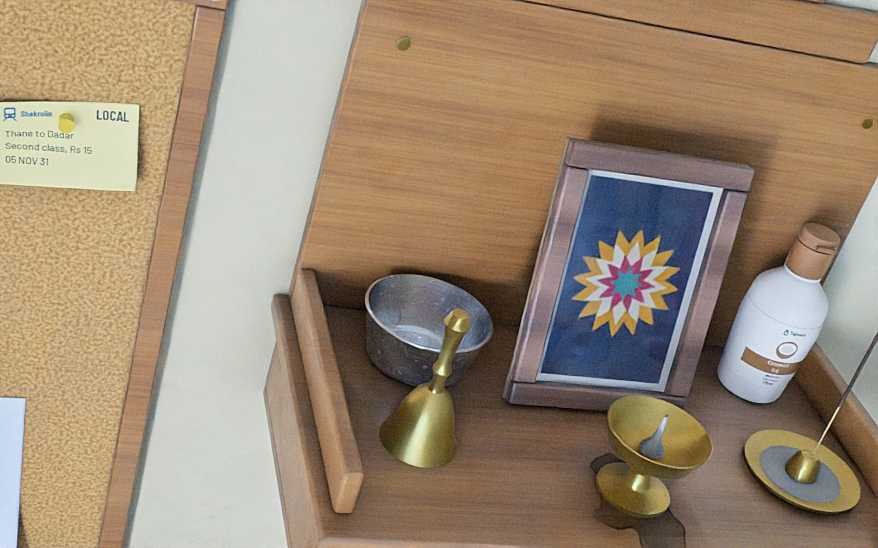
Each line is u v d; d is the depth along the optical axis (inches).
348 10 31.52
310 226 34.22
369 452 31.07
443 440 31.22
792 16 33.60
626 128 34.50
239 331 36.24
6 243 32.75
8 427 35.94
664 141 34.98
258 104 32.44
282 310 35.06
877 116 35.96
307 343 32.94
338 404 30.34
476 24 31.90
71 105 30.97
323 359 31.66
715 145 35.40
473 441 32.50
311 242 34.50
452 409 31.29
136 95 31.22
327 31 31.72
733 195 33.49
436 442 31.11
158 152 32.19
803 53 34.41
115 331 34.92
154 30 30.40
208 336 36.12
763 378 36.78
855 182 37.11
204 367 36.69
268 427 36.32
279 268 35.33
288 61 31.95
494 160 34.22
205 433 38.06
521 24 32.15
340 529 28.61
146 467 38.33
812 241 35.14
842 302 40.29
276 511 40.40
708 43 33.55
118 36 30.30
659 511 31.93
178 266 34.64
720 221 33.70
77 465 37.25
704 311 34.54
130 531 39.63
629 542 30.85
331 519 28.80
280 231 34.67
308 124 33.04
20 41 29.89
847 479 35.14
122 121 31.41
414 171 33.91
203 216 33.93
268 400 36.70
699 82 34.16
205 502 39.58
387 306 35.25
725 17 33.22
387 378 33.75
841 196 37.30
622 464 33.08
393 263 35.42
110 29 30.16
